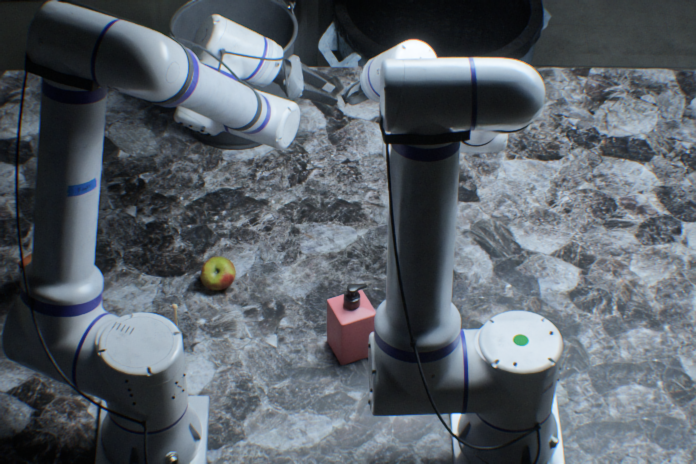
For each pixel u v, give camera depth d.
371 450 3.104
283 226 3.549
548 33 5.484
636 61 5.381
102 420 3.129
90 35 2.651
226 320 3.346
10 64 4.371
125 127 3.786
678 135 3.786
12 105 3.845
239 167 3.687
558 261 3.478
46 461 3.073
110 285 3.415
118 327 2.925
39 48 2.688
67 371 2.935
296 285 3.421
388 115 2.540
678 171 3.693
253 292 3.405
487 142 3.080
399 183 2.650
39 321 2.915
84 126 2.745
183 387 2.957
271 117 3.157
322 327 3.335
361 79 3.250
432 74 2.537
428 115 2.543
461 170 3.686
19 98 3.864
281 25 3.728
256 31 3.792
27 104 3.848
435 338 2.826
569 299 3.397
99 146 2.798
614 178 3.673
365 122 3.805
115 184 3.643
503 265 3.468
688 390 3.215
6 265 3.455
